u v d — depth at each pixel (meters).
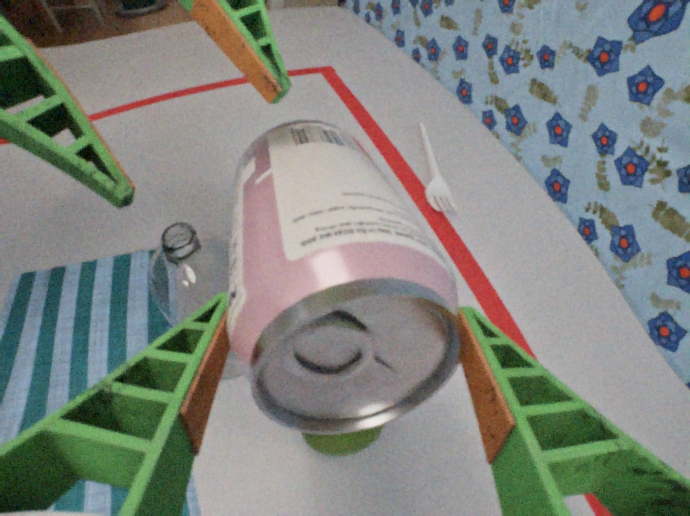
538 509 0.052
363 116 0.600
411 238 0.091
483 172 0.544
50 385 0.292
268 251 0.089
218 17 0.103
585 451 0.059
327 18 0.910
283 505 0.266
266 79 0.112
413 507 0.273
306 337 0.084
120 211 0.436
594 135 0.416
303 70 0.689
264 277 0.085
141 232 0.419
